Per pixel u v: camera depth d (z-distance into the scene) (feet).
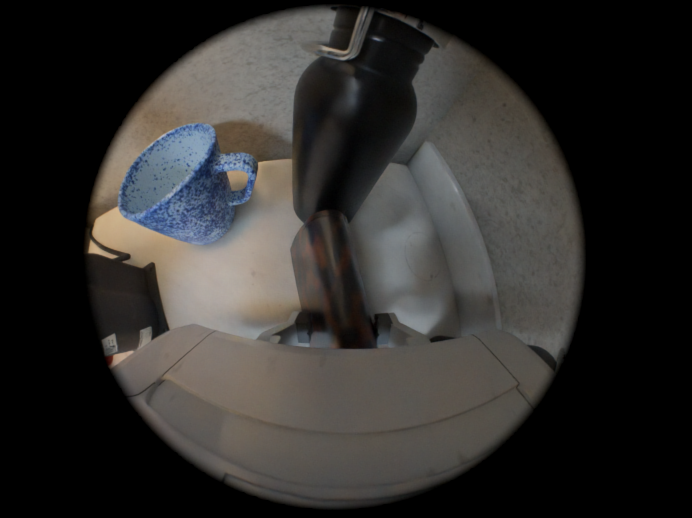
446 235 0.621
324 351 0.203
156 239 0.387
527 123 0.171
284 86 0.329
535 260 0.279
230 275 0.438
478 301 0.482
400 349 0.197
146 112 0.165
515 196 0.319
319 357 0.188
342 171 0.276
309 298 0.376
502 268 0.414
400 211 0.651
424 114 0.486
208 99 0.268
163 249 0.390
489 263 0.455
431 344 0.196
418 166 0.685
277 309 0.447
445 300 0.589
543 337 0.220
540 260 0.260
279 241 0.502
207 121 0.341
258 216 0.508
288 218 0.530
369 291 0.524
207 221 0.314
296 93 0.177
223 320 0.397
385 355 0.187
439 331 0.544
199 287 0.401
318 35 0.179
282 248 0.499
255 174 0.301
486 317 0.441
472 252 0.501
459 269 0.573
